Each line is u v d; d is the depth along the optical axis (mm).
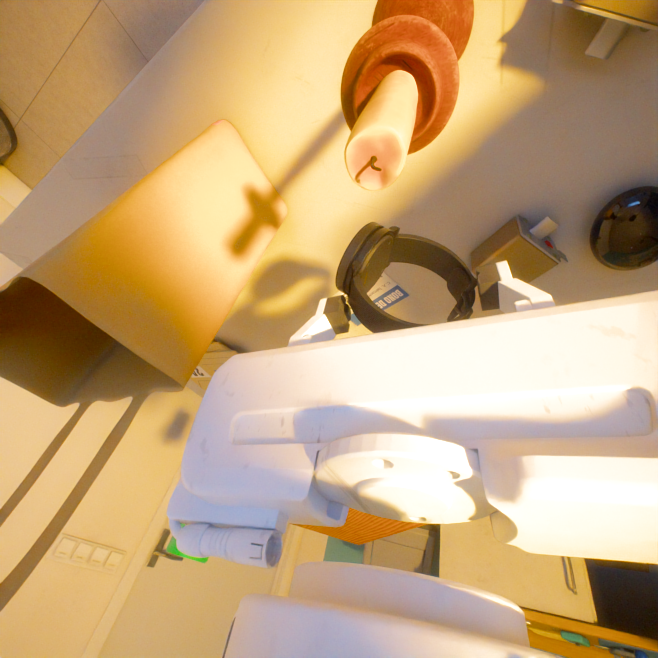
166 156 302
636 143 216
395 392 122
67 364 296
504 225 274
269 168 287
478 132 232
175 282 197
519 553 1358
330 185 286
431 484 102
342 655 57
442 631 57
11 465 1200
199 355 201
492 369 113
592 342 106
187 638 1650
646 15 156
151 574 1563
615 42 174
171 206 202
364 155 82
